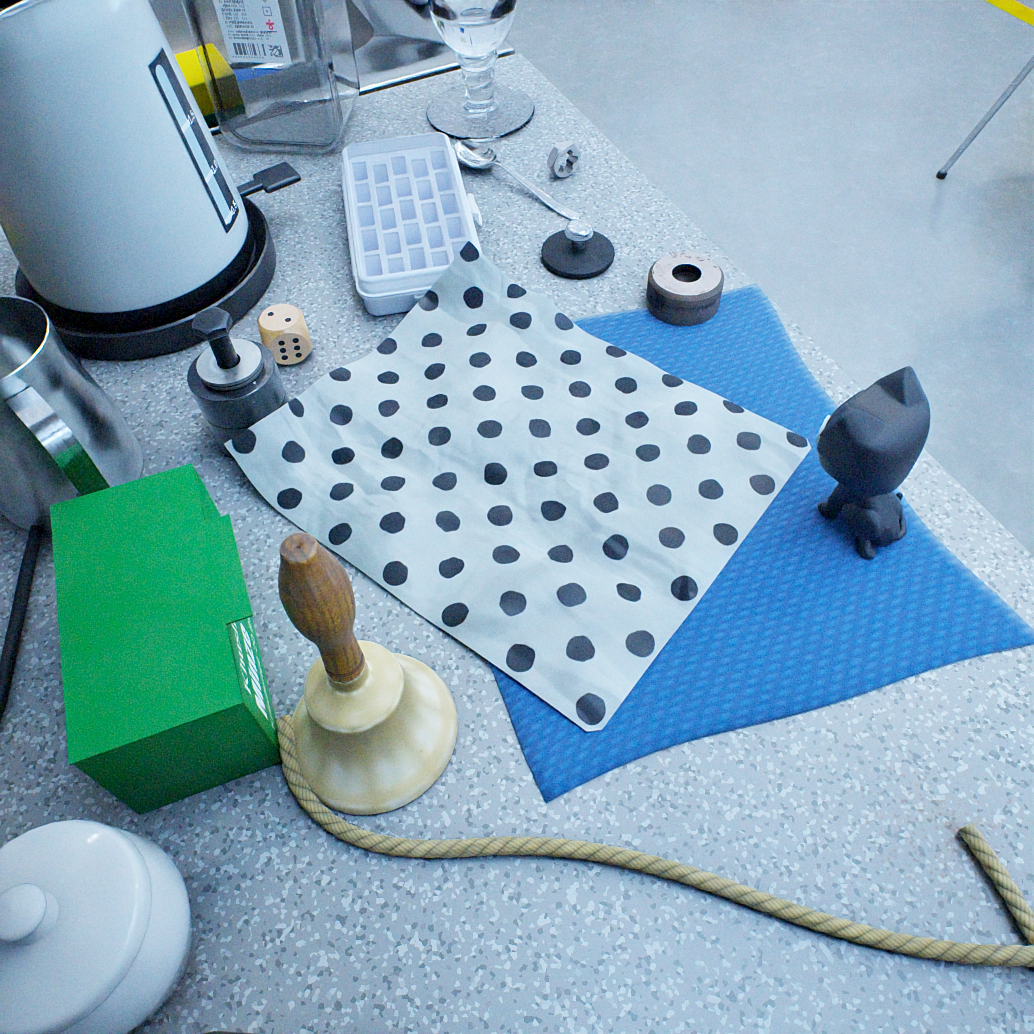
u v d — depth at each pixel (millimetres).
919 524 468
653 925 356
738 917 356
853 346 1829
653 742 401
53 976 290
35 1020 284
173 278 551
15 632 446
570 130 722
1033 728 399
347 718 357
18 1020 284
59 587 385
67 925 297
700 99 2453
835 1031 331
